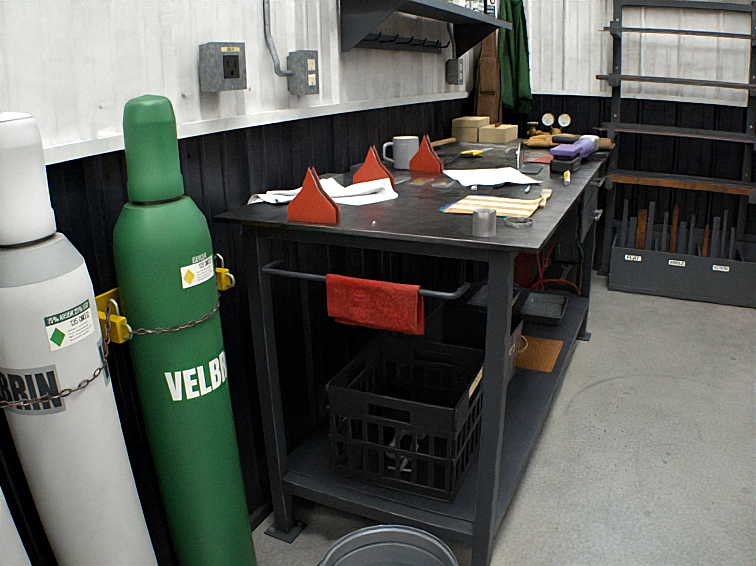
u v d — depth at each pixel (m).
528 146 2.339
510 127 2.548
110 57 1.033
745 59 2.955
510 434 1.698
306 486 1.510
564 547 1.508
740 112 3.061
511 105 3.392
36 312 0.755
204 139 1.306
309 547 1.559
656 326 2.861
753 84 2.899
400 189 1.538
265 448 1.529
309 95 1.658
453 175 1.724
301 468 1.578
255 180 1.495
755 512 1.533
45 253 0.771
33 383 0.777
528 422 1.753
